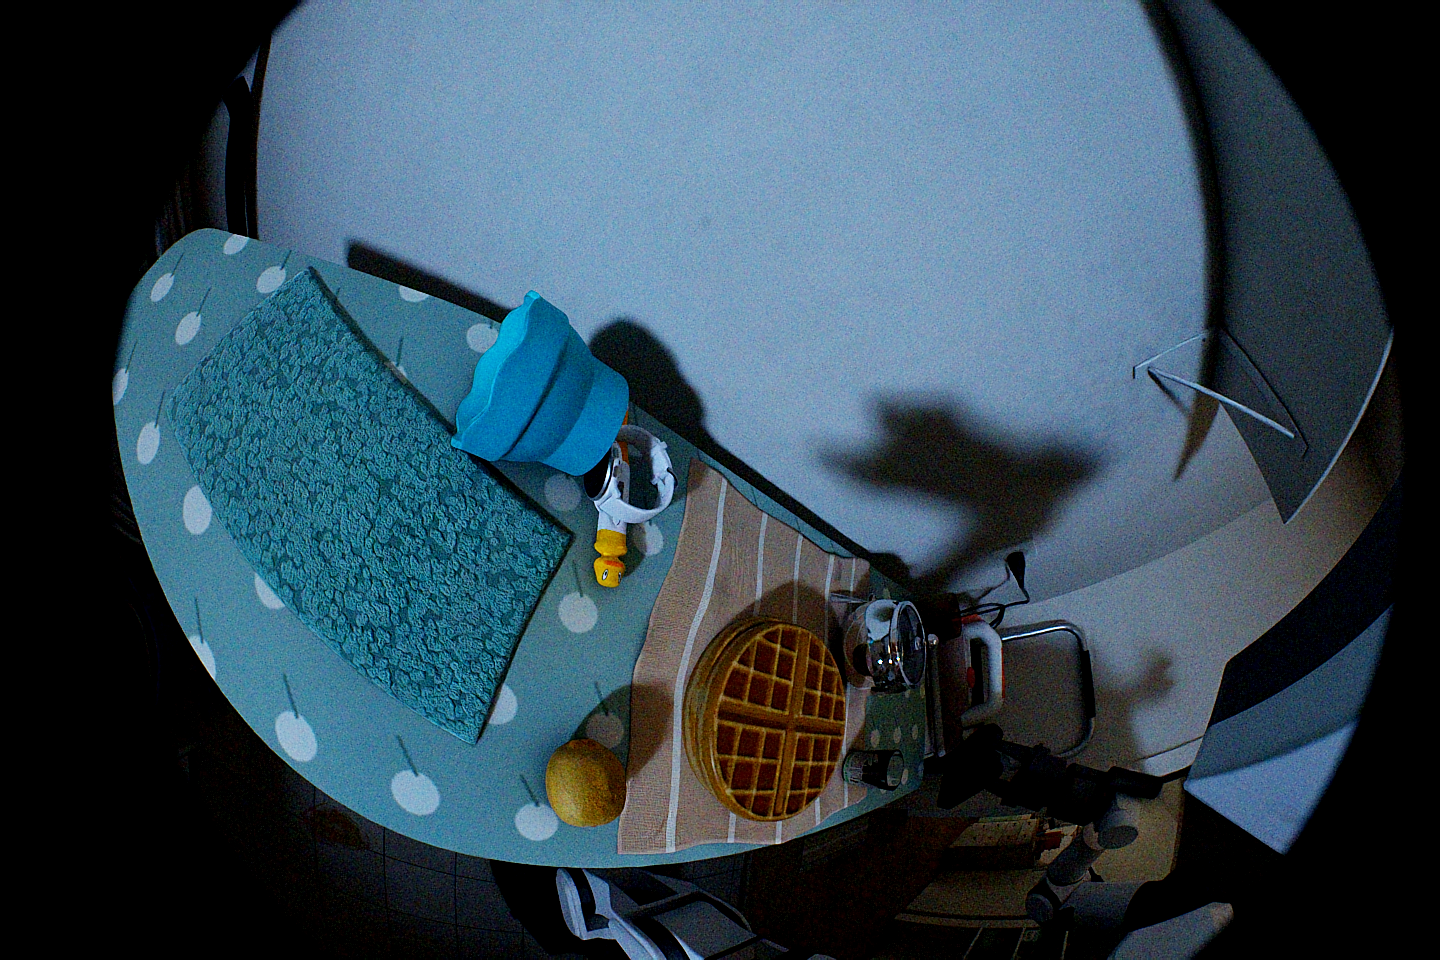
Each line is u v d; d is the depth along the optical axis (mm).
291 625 71
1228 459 281
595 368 198
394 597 127
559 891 375
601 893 361
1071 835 1731
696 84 143
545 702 171
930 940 922
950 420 347
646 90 144
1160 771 298
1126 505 422
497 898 357
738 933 261
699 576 297
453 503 172
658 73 135
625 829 160
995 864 1592
